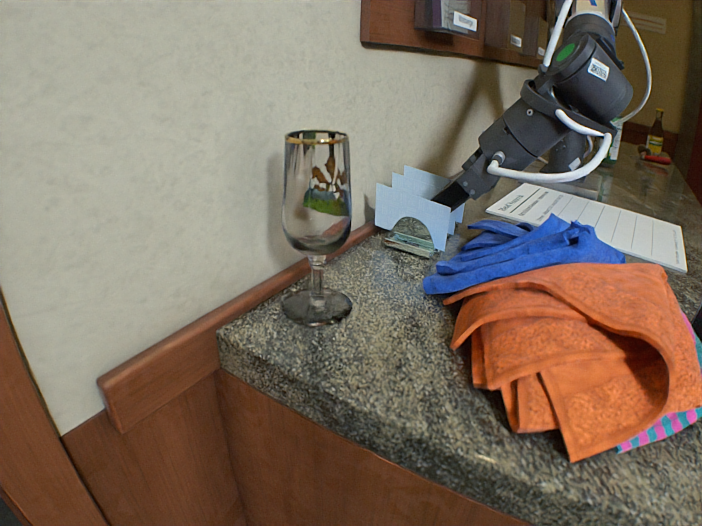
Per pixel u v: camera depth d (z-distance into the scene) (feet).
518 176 1.173
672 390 0.692
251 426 1.216
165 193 0.942
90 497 0.884
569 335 0.871
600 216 2.040
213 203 1.075
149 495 1.110
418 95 1.874
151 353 0.976
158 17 0.781
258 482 1.351
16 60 0.569
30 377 0.744
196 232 1.053
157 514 1.153
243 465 1.363
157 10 0.772
